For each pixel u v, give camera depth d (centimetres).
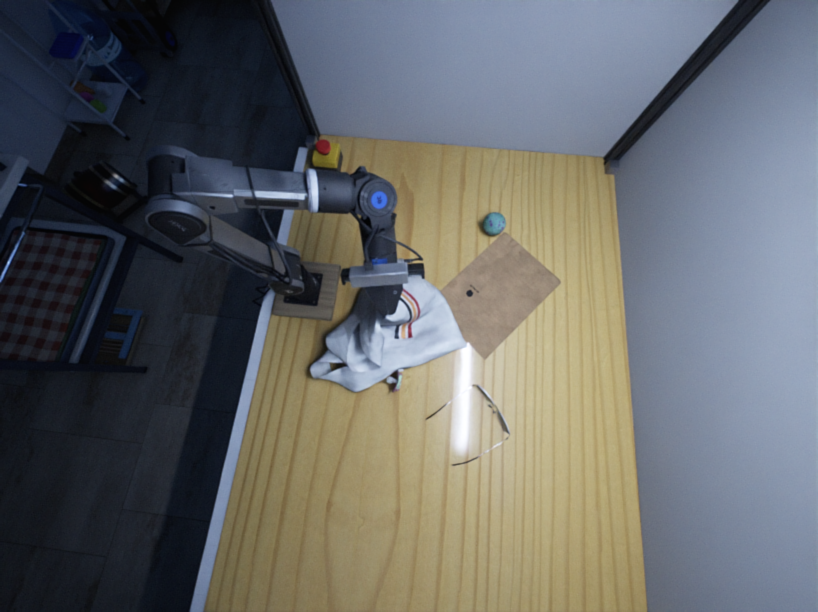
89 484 139.8
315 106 80.8
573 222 82.1
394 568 62.4
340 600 61.2
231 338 156.4
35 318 123.0
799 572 38.3
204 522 135.4
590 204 83.4
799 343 40.6
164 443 143.9
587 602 60.7
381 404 70.6
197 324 158.4
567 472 66.6
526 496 65.5
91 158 185.4
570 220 82.2
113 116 178.2
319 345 74.3
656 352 64.4
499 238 80.8
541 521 64.3
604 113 73.9
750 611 43.1
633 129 74.9
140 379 151.6
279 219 173.6
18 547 133.7
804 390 39.6
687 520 53.8
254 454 68.2
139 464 141.7
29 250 130.7
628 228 77.3
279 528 64.5
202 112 193.5
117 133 190.0
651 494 62.1
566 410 69.9
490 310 76.0
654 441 62.6
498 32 59.5
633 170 77.7
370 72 70.1
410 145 88.9
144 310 160.6
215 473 140.4
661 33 56.8
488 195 84.4
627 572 61.9
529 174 86.0
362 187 40.7
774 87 46.8
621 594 61.0
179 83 199.7
